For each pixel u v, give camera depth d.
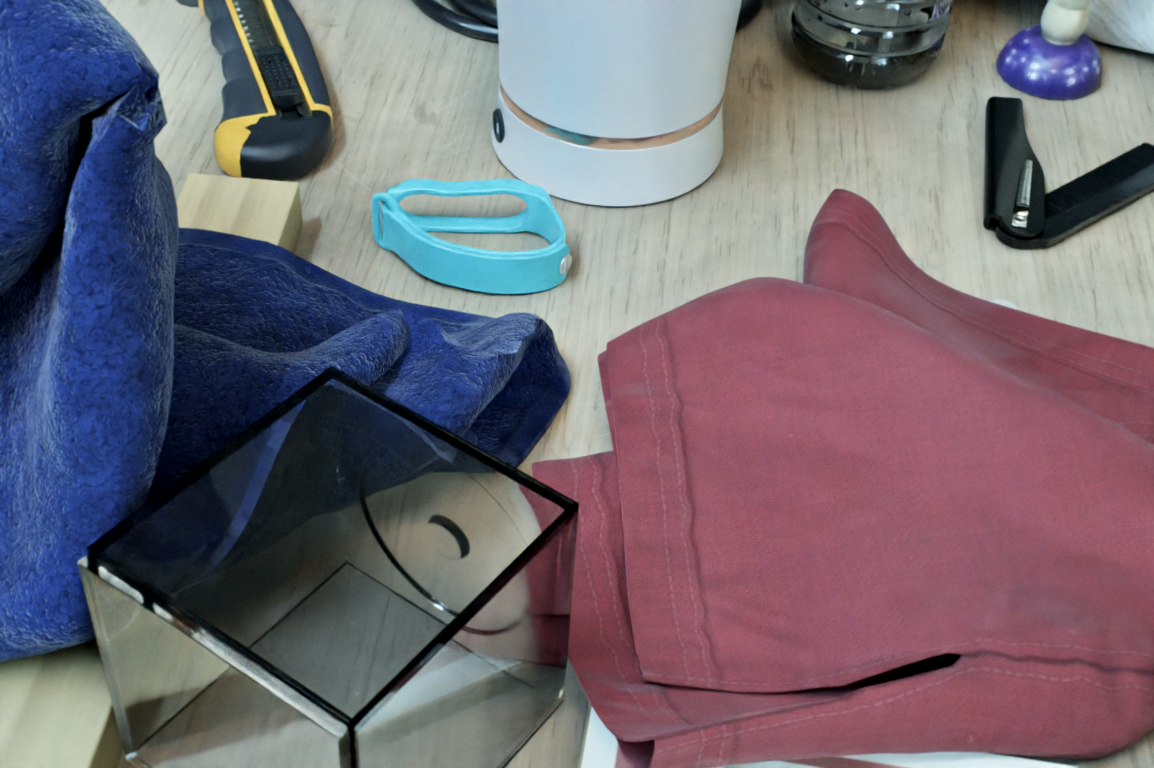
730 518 0.440
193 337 0.412
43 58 0.328
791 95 0.630
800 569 0.429
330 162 0.578
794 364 0.466
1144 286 0.548
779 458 0.450
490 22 0.642
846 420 0.454
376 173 0.574
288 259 0.502
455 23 0.648
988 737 0.378
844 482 0.442
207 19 0.648
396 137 0.593
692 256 0.548
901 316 0.494
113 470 0.349
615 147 0.551
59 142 0.343
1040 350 0.515
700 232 0.558
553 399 0.482
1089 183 0.586
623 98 0.536
